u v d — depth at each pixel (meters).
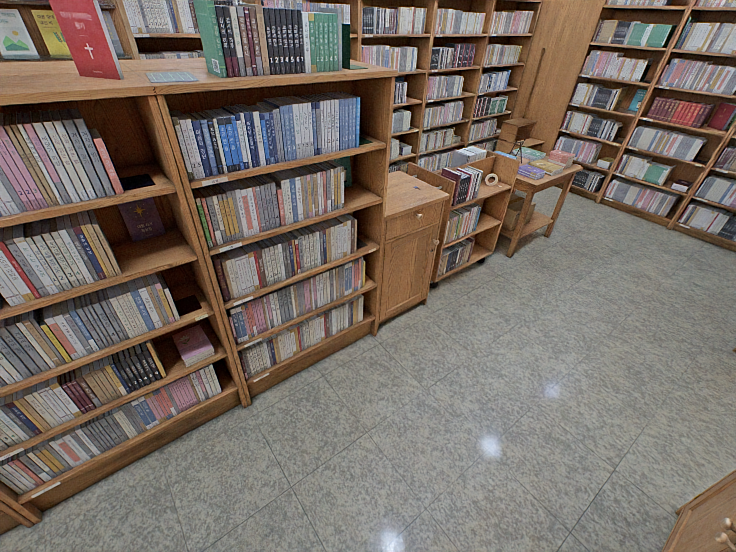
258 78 1.190
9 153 0.935
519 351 2.410
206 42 1.159
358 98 1.477
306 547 1.497
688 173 3.843
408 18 3.409
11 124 0.925
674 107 3.552
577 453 1.867
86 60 1.045
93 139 1.022
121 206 1.346
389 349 2.375
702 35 3.244
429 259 2.457
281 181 1.451
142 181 1.203
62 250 1.110
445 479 1.734
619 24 3.668
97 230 1.139
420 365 2.279
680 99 3.570
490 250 3.150
